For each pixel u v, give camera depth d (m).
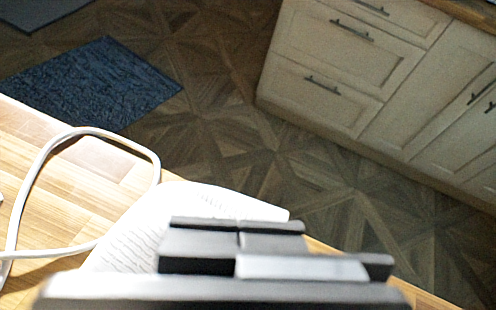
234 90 1.783
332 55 1.290
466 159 1.444
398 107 1.357
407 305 0.085
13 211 0.303
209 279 0.088
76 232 0.314
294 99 1.541
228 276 0.094
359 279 0.090
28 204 0.317
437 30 1.072
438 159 1.502
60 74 1.524
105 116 1.451
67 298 0.070
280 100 1.570
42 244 0.300
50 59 1.562
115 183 0.354
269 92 1.556
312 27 1.231
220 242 0.102
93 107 1.463
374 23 1.129
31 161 0.343
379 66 1.253
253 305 0.078
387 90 1.314
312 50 1.306
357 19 1.142
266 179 1.486
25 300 0.272
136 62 1.701
